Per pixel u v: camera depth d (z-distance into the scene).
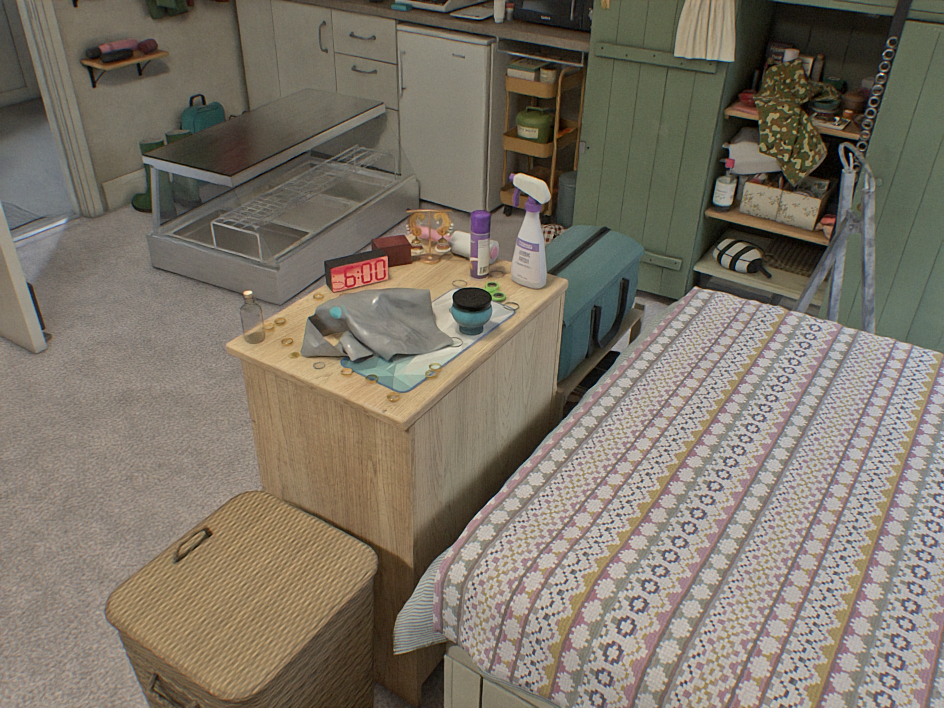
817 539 1.476
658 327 2.067
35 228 3.787
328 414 1.492
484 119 3.684
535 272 1.723
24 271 3.445
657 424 1.744
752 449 1.678
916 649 1.282
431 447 1.483
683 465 1.626
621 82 2.940
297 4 3.978
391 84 3.896
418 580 1.614
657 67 2.854
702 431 1.721
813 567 1.420
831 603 1.355
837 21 2.940
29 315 2.858
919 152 2.556
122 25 3.725
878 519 1.521
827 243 2.900
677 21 2.749
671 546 1.448
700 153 2.927
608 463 1.638
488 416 1.656
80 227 3.808
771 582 1.390
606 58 2.924
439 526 1.623
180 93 4.105
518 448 1.856
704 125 2.873
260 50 4.247
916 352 1.986
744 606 1.341
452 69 3.646
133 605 1.367
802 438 1.712
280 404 1.561
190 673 1.267
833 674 1.232
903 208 2.656
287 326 1.599
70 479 2.409
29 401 2.712
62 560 2.154
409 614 1.520
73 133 3.677
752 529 1.490
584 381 2.335
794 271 3.182
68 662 1.902
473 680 1.598
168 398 2.744
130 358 2.933
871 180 2.039
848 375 1.912
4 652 1.920
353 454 1.508
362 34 3.853
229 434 2.597
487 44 3.508
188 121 4.041
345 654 1.475
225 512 1.550
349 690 1.540
